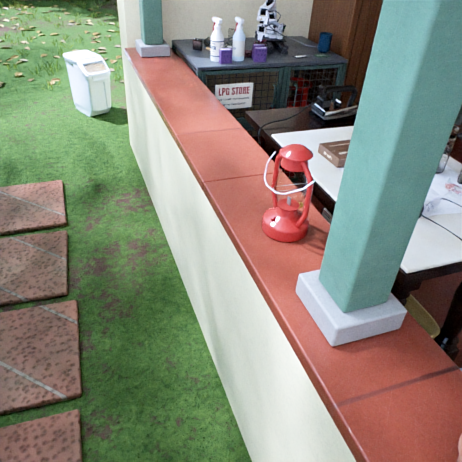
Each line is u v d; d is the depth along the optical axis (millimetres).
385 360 869
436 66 598
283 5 2813
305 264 1095
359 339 904
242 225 1216
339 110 1809
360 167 744
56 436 1470
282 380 1067
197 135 1680
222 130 1729
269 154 1898
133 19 2572
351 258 816
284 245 1153
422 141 672
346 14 2535
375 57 663
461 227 1227
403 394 809
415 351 891
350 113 1847
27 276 2082
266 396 1205
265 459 1311
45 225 2416
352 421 761
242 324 1310
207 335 1811
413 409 785
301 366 943
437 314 2056
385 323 899
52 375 1657
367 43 2618
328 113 1792
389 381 830
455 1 549
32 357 1717
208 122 1787
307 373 871
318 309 911
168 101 1955
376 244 784
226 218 1240
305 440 990
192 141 1635
